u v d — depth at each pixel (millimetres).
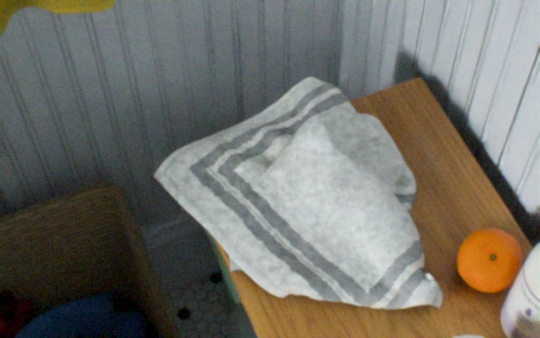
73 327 1345
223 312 1785
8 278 1426
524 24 864
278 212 966
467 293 925
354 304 913
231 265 943
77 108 1274
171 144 1437
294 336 901
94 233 1426
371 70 1318
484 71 979
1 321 1392
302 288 912
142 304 1628
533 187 961
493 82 968
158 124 1381
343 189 944
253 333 979
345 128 1008
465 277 909
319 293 911
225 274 1085
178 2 1188
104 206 1380
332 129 975
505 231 966
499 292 924
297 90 1074
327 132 965
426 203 988
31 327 1352
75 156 1361
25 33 1119
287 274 919
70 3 970
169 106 1357
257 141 1031
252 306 920
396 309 916
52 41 1149
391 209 940
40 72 1185
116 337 1383
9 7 994
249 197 970
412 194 985
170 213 1603
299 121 1041
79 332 1344
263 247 943
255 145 1030
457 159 1021
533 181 956
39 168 1348
